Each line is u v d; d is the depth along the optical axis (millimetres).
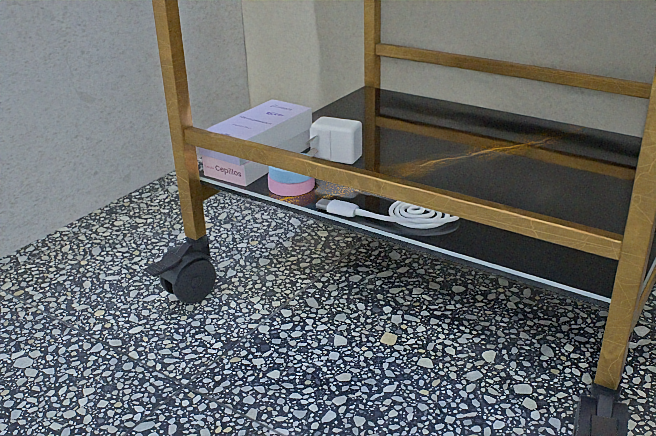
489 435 542
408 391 589
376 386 595
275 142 676
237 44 1042
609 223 576
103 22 832
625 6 735
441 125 779
